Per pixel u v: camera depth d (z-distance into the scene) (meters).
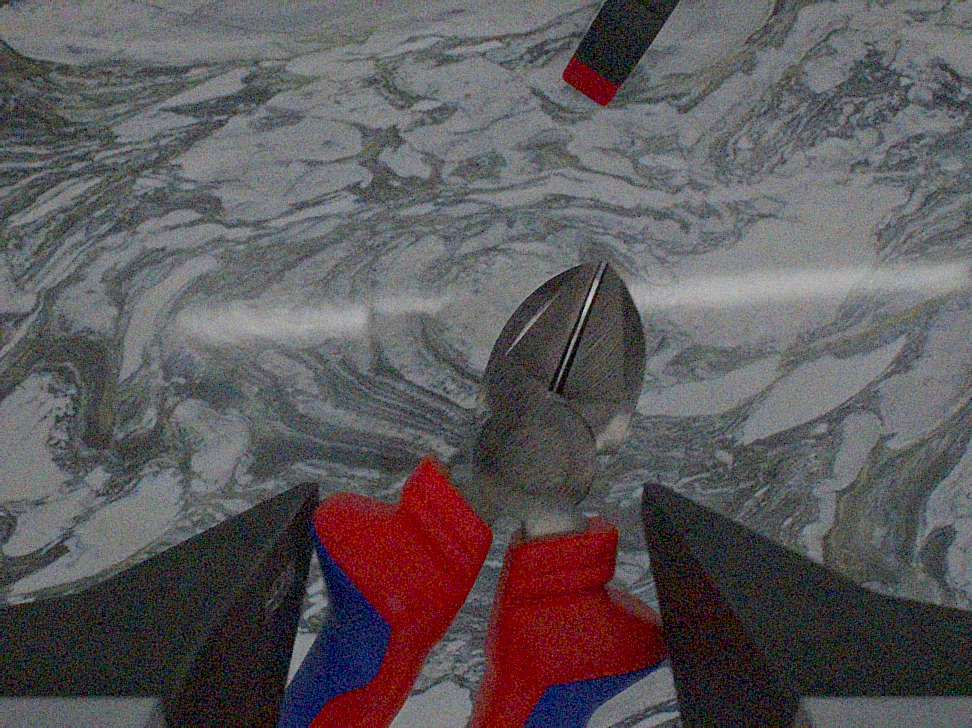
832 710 0.064
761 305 0.262
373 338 0.261
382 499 0.269
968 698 0.065
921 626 0.078
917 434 0.268
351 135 0.253
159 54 0.248
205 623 0.078
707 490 0.270
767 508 0.271
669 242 0.258
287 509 0.113
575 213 0.257
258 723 0.093
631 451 0.268
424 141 0.253
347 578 0.105
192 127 0.252
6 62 0.248
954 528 0.273
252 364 0.262
